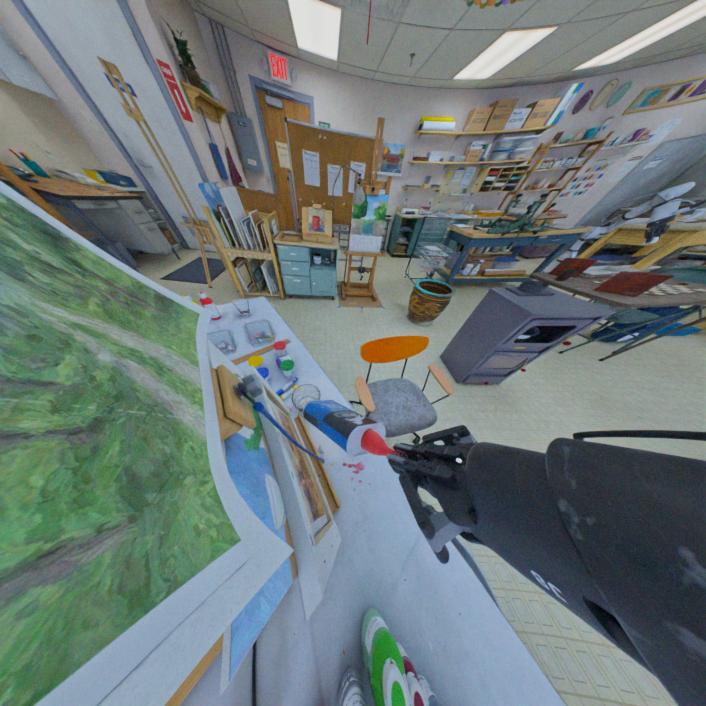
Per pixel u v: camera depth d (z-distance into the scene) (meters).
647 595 0.091
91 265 0.159
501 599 0.950
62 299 0.122
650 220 1.833
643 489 0.098
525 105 3.914
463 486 0.167
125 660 0.069
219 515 0.104
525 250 5.251
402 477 0.207
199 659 0.074
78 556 0.073
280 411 0.498
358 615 0.424
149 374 0.129
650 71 4.037
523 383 1.882
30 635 0.064
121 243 2.888
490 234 2.848
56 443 0.083
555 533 0.114
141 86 2.653
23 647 0.063
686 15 2.986
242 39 3.262
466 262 3.685
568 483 0.109
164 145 2.897
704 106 4.462
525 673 0.426
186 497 0.101
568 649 0.921
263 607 0.148
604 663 0.926
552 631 0.935
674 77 4.147
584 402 1.789
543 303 1.306
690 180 4.965
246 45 3.283
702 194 4.838
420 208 4.369
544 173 4.567
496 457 0.146
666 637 0.089
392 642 0.339
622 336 2.409
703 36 3.553
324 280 2.539
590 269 2.193
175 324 0.190
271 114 3.598
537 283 1.389
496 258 3.715
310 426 0.666
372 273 2.785
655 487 0.098
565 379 1.977
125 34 2.499
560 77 3.717
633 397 1.891
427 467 0.195
